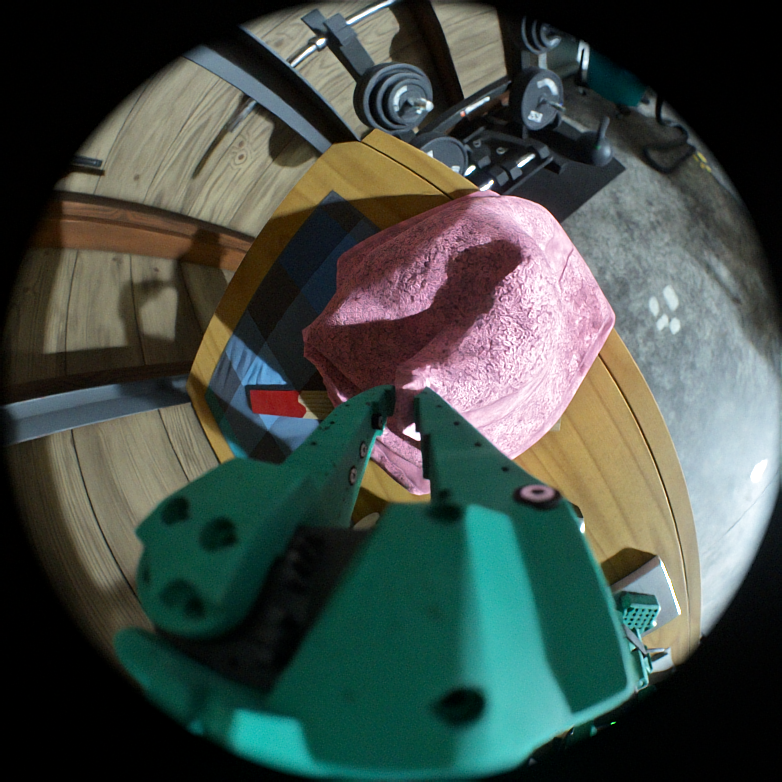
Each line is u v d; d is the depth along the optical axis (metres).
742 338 0.425
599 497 0.147
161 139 0.277
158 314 0.457
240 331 0.263
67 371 0.207
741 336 0.428
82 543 0.127
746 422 0.442
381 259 0.101
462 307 0.090
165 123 0.242
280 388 0.247
